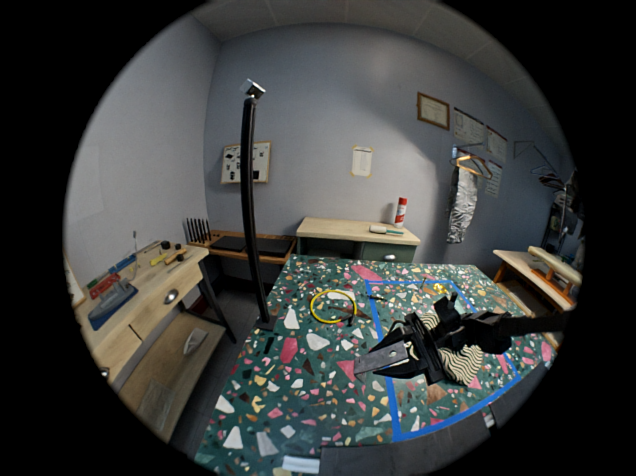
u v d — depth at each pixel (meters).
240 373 0.265
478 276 0.680
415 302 0.542
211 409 0.439
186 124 0.761
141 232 0.581
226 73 0.768
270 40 0.648
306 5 0.360
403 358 0.187
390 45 0.631
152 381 0.304
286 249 1.001
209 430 0.105
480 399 0.134
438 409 0.164
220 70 0.745
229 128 0.985
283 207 1.225
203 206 1.206
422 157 1.007
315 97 0.893
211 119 0.943
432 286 0.632
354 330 0.434
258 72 0.793
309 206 1.212
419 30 0.437
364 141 1.007
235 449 0.088
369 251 0.964
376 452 0.097
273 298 0.542
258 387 0.242
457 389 0.194
